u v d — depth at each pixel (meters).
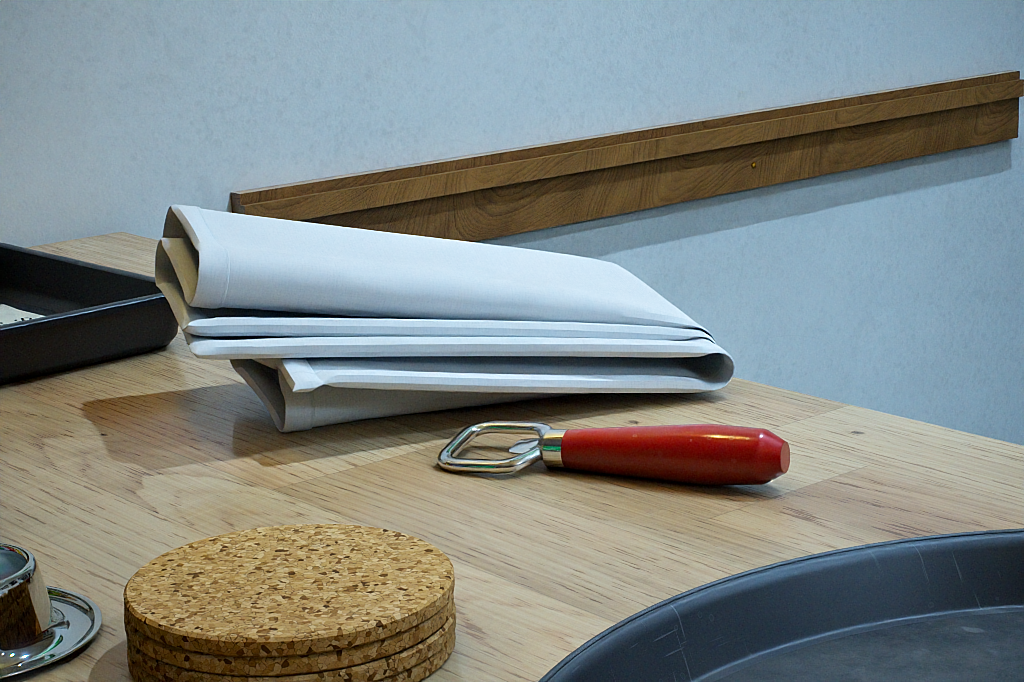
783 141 1.737
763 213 1.753
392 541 0.646
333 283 0.847
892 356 1.900
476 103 1.526
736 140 1.692
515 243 1.574
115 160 1.335
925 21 1.854
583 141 1.587
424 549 0.637
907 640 0.604
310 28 1.419
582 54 1.588
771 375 1.793
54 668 0.616
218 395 0.920
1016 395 2.040
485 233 1.537
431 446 0.830
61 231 1.318
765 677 0.581
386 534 0.653
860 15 1.794
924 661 0.588
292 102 1.419
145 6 1.332
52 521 0.752
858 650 0.597
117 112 1.331
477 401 0.879
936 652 0.594
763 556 0.691
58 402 0.917
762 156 1.723
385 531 0.656
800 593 0.610
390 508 0.754
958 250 1.940
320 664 0.574
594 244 1.628
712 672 0.586
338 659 0.575
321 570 0.622
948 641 0.602
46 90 1.295
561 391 0.860
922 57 1.859
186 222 0.875
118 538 0.731
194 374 0.958
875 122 1.812
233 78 1.384
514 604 0.655
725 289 1.737
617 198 1.620
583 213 1.599
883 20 1.815
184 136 1.366
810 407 0.868
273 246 0.883
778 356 1.795
